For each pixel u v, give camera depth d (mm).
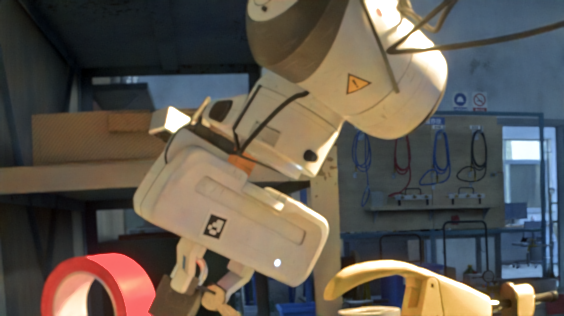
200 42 1806
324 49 553
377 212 6855
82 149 991
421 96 623
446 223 6974
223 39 1793
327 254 1033
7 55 1187
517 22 9496
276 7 539
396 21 592
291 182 1474
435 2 9167
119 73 2002
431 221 7170
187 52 1903
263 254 723
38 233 1380
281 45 548
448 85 9333
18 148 1238
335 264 1038
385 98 608
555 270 13230
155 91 8355
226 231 679
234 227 684
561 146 9904
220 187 659
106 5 1418
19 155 1249
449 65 9308
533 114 7363
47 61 1538
